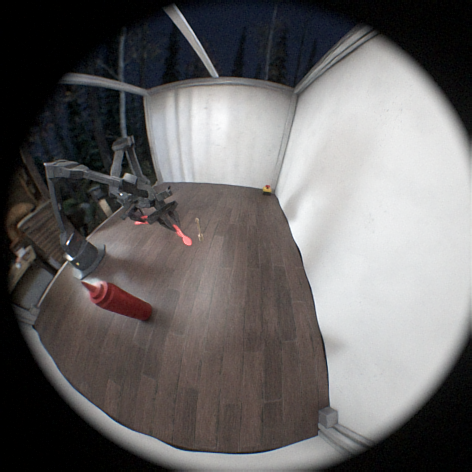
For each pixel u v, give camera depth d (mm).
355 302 171
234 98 482
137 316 176
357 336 137
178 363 156
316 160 368
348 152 207
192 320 241
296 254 463
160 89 331
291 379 153
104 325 144
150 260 340
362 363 94
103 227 399
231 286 331
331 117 235
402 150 73
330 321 222
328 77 159
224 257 406
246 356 196
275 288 342
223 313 269
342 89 139
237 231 520
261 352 206
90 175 149
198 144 720
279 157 760
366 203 176
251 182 974
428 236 54
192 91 413
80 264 193
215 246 438
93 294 90
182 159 795
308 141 407
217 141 712
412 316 54
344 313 189
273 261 422
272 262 418
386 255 127
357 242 201
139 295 247
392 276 107
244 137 696
